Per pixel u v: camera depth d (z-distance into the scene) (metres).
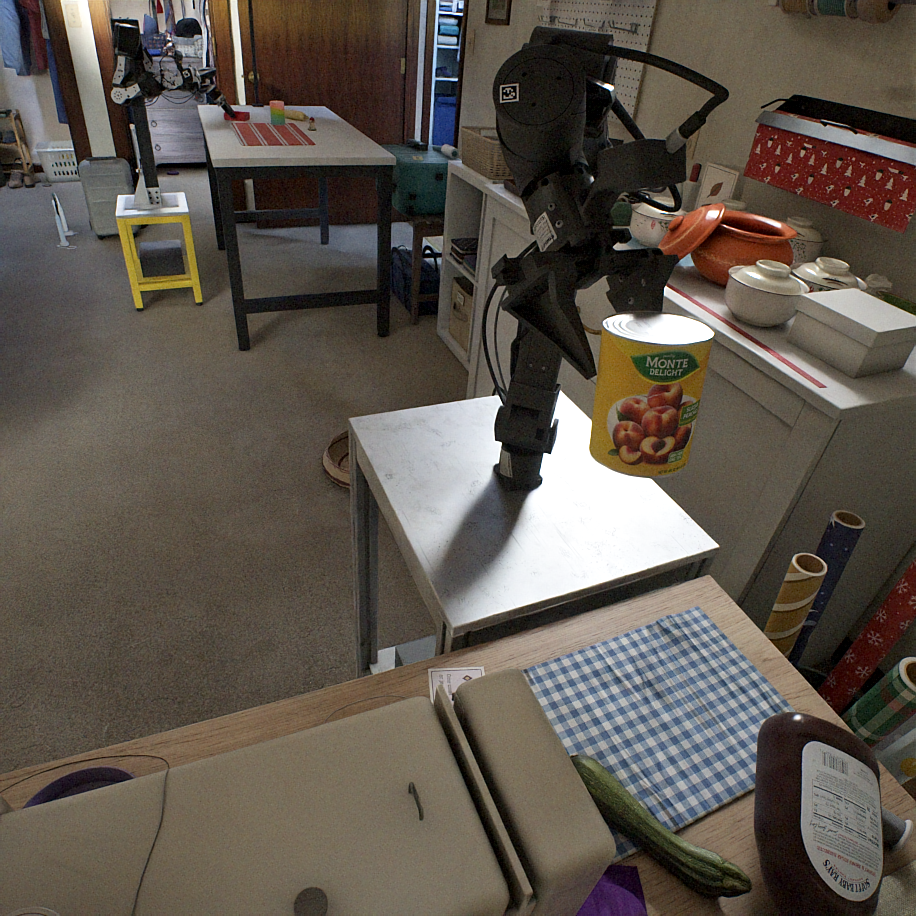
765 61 1.507
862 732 0.727
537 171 0.448
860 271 1.385
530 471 0.852
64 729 1.296
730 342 1.051
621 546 0.792
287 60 3.605
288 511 1.919
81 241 3.731
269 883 0.237
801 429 0.960
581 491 0.877
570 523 0.820
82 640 1.480
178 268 2.987
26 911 0.184
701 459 1.194
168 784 0.264
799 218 1.405
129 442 2.134
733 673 0.670
